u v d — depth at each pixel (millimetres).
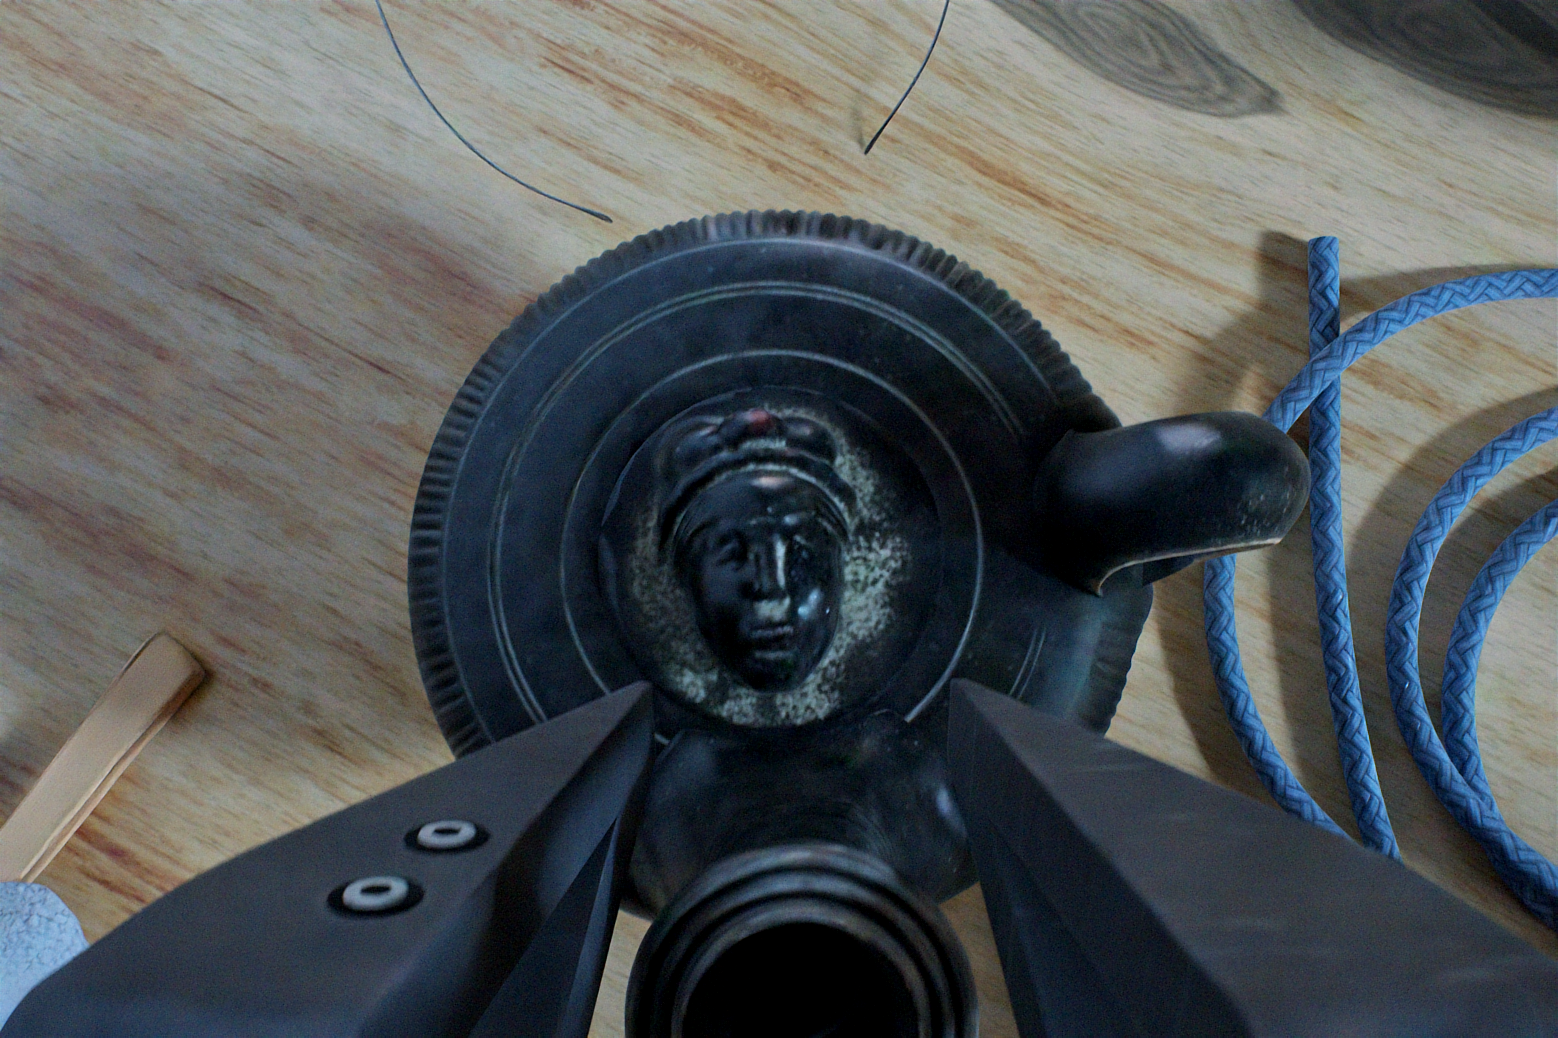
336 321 262
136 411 260
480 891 88
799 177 264
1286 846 92
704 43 267
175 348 262
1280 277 260
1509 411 256
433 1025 80
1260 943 78
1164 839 94
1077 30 266
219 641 255
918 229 262
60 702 254
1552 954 245
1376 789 244
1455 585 253
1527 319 258
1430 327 259
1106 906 92
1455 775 241
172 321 262
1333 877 86
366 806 102
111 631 256
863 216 263
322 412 260
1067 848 101
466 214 264
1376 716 250
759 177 264
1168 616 253
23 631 256
